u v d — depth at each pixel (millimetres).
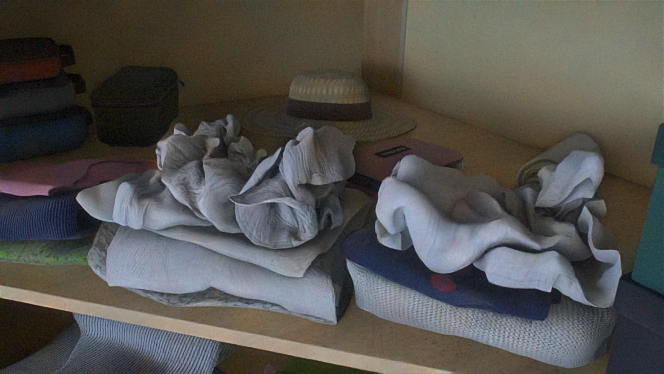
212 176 668
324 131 705
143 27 1313
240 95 1489
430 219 577
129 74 1175
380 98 1533
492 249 567
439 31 1362
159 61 1356
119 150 1108
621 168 1036
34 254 705
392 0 1486
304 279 618
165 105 1169
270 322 617
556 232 603
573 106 1096
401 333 604
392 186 597
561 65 1102
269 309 627
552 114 1139
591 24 1036
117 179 718
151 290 636
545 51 1127
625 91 1004
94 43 1272
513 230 559
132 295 658
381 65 1573
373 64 1602
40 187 694
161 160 679
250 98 1501
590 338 551
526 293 574
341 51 1600
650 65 960
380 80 1588
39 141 1042
